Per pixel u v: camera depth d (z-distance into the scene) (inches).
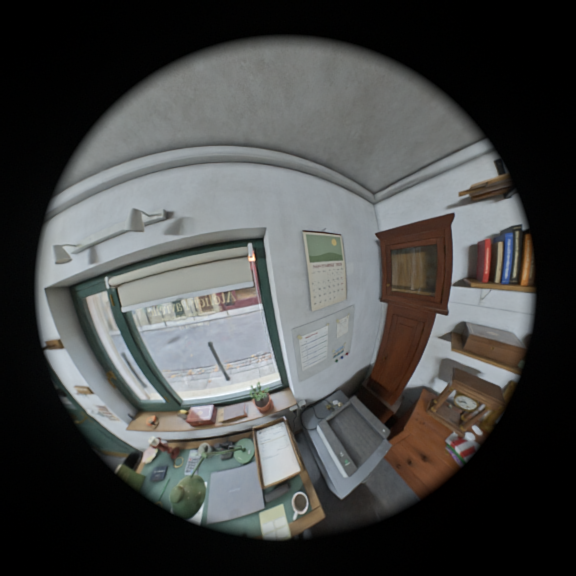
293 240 17.21
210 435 13.74
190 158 7.86
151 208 8.06
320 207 18.50
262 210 14.77
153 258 12.35
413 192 13.99
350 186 19.78
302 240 17.80
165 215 9.07
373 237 26.63
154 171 6.49
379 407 21.43
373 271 27.57
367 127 6.09
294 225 16.97
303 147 11.76
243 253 16.84
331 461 8.56
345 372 29.20
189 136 5.53
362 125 6.04
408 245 15.60
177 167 8.15
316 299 19.28
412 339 16.83
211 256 14.85
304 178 16.54
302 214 17.27
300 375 21.11
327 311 21.53
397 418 18.38
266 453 10.18
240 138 8.67
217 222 12.65
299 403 22.40
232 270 17.70
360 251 24.16
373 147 9.25
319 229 18.85
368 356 34.93
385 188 19.83
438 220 8.37
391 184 17.54
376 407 22.59
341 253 20.61
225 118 5.11
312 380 23.22
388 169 13.12
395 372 19.96
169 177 8.08
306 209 17.45
